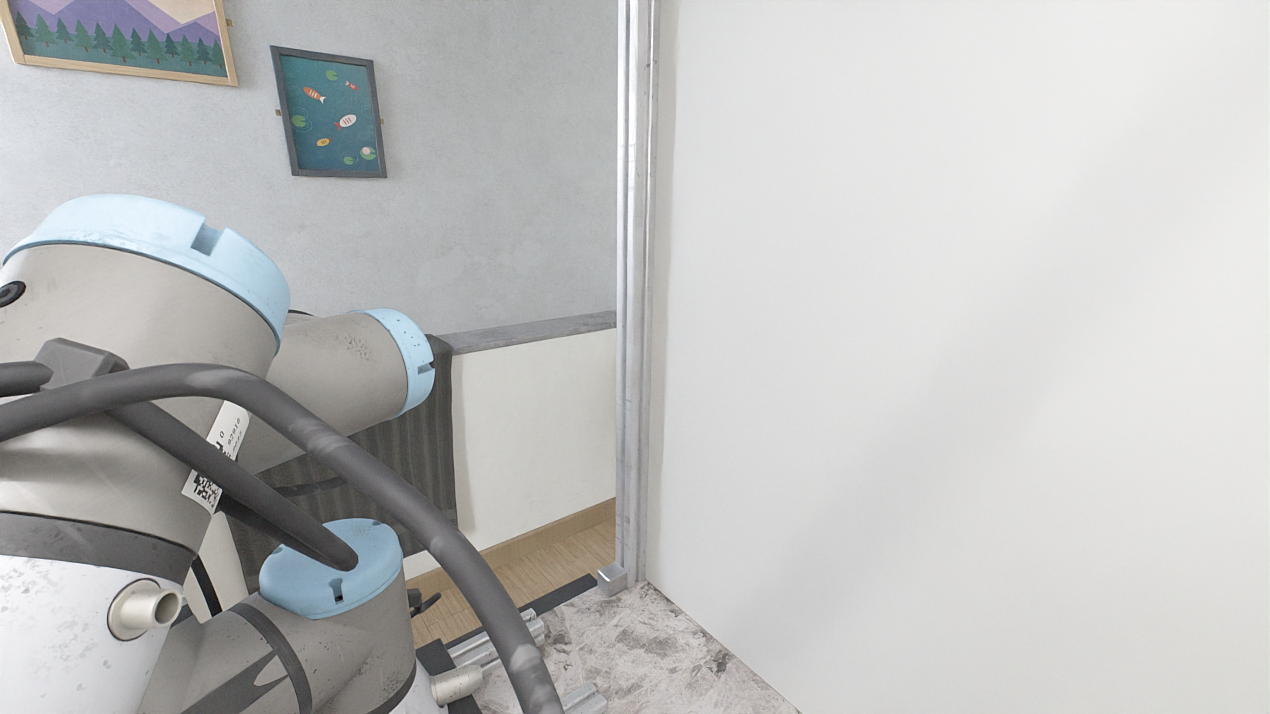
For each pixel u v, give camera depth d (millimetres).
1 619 100
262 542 1352
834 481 454
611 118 2927
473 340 1627
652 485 664
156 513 125
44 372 108
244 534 1324
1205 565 283
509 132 2601
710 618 621
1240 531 270
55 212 144
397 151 2321
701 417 571
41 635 103
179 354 137
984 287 340
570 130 2796
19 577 104
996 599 369
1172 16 257
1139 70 269
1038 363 325
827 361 439
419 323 2565
